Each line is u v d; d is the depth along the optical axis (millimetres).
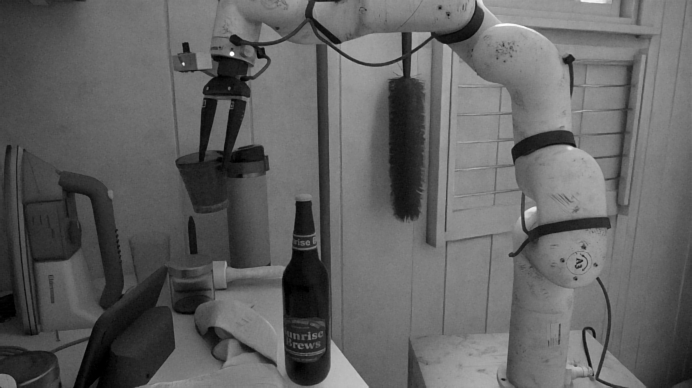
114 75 900
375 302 1241
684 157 1634
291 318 585
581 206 645
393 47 1117
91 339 539
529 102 696
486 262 1366
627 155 1462
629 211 1503
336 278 1180
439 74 1140
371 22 729
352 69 1087
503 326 1446
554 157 651
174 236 1004
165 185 976
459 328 1376
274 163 1059
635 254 1632
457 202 1282
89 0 859
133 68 910
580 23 1289
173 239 1004
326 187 1051
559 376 789
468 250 1331
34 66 846
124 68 904
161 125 950
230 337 677
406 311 1287
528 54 658
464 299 1361
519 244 774
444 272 1317
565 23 1268
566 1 1349
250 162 904
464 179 1276
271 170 1059
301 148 1077
